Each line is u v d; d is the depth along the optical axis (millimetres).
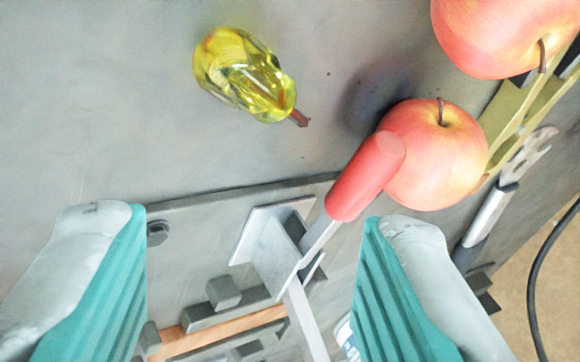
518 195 609
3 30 184
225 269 372
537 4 225
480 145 307
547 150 527
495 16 230
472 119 320
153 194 287
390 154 258
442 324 71
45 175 240
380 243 91
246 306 402
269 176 329
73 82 212
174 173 282
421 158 301
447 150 300
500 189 529
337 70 287
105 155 249
